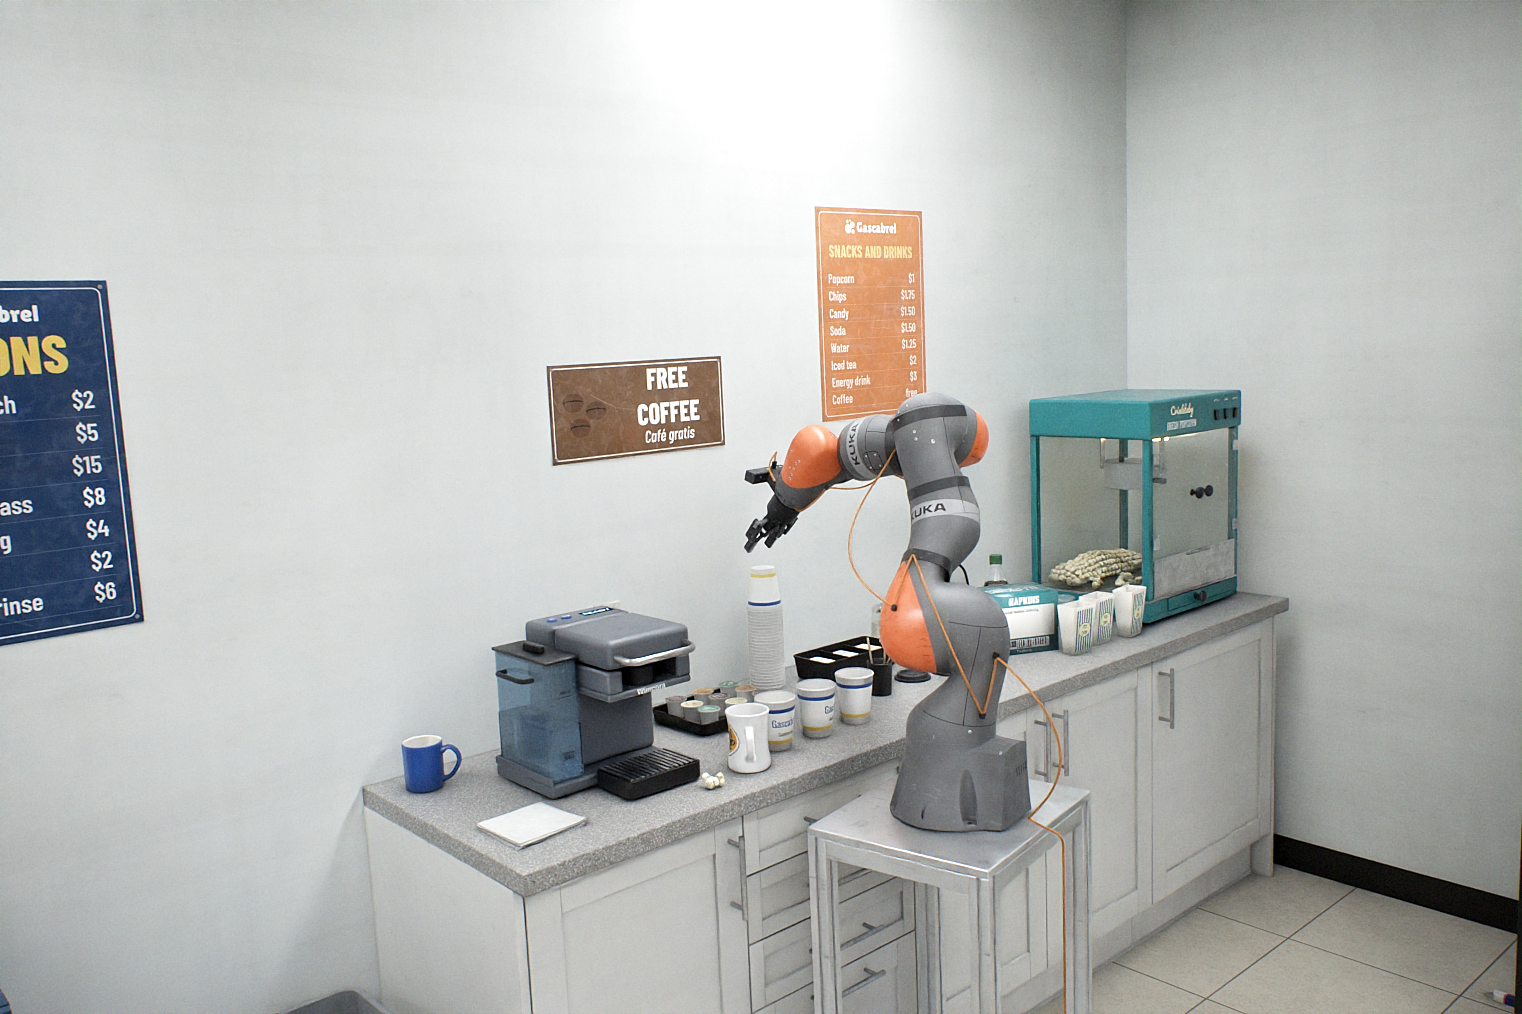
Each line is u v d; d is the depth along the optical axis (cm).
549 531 281.0
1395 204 359.5
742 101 308.9
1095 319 415.4
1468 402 351.6
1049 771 307.9
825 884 239.0
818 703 271.7
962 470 375.4
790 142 320.3
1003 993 309.3
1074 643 329.9
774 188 317.8
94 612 220.0
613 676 238.8
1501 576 350.8
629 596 297.0
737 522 317.8
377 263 249.8
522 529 276.3
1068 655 331.4
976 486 380.3
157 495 225.7
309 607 245.7
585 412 284.8
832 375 336.1
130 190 219.1
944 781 235.6
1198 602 374.5
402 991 252.8
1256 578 404.6
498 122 265.2
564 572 284.4
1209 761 370.9
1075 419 365.8
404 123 251.4
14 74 206.3
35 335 210.9
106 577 220.9
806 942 262.7
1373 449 372.4
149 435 224.0
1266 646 387.7
